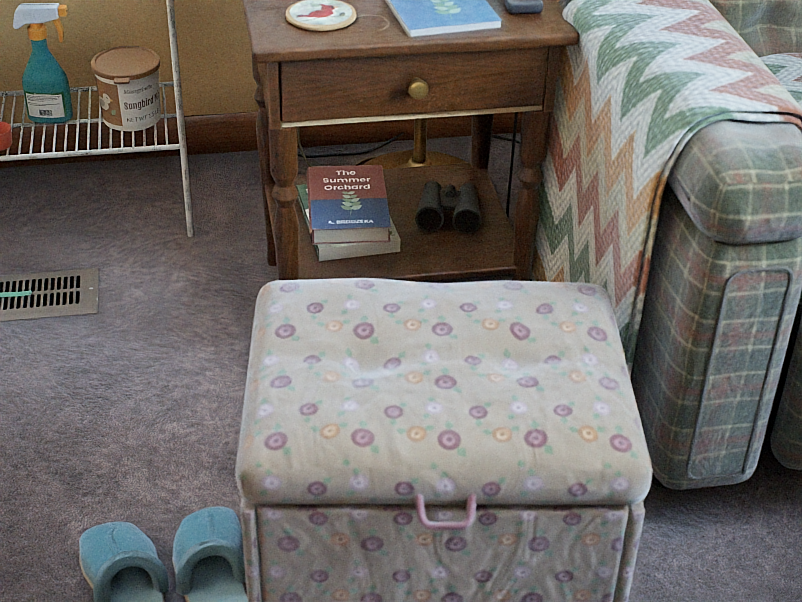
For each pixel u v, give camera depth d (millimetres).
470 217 2149
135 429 2028
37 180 2613
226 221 2508
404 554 1508
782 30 2018
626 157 1697
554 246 2056
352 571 1524
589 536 1496
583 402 1491
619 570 1538
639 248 1679
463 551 1507
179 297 2308
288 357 1561
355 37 1796
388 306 1630
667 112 1609
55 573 1790
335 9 1851
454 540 1496
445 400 1494
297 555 1506
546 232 2059
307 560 1511
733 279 1587
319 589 1542
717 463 1780
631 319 1759
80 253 2410
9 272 2357
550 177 2001
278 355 1567
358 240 2095
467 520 1432
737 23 1983
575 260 1971
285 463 1426
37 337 2207
